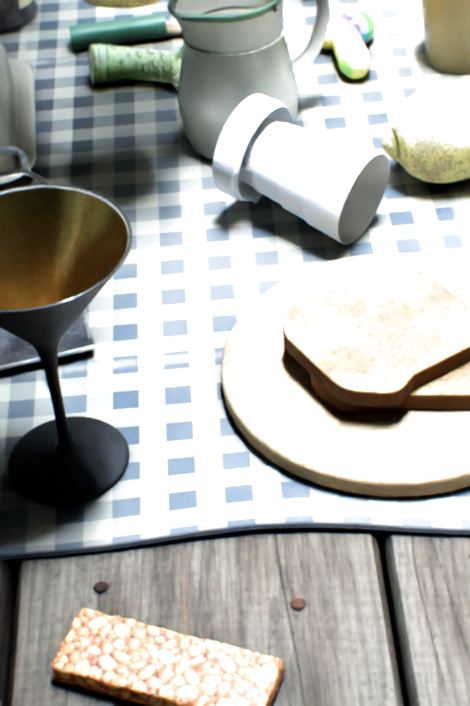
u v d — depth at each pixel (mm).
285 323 971
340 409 942
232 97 1151
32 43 1360
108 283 1088
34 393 1003
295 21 1359
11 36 1373
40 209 889
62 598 870
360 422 935
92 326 1052
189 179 1181
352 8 1370
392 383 921
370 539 888
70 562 891
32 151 1196
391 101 1246
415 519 895
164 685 802
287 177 1078
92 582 878
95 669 812
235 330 1012
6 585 885
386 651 826
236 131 1086
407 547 881
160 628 832
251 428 941
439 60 1268
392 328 960
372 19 1307
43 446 948
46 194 888
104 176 1192
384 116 1230
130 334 1043
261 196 1157
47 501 923
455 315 965
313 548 886
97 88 1294
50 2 1418
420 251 1092
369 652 826
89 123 1253
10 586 889
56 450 941
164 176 1187
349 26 1293
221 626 847
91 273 873
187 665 811
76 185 1185
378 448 916
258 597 861
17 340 1030
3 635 858
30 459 944
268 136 1091
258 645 835
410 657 823
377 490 904
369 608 849
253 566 879
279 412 946
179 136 1229
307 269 1059
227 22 1115
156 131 1237
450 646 825
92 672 811
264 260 1096
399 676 869
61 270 889
